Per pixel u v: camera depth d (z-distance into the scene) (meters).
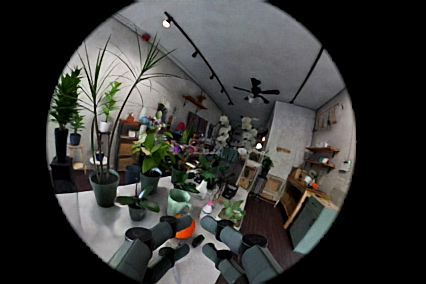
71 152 0.872
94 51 0.742
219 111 5.169
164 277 0.149
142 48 1.365
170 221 0.066
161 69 1.925
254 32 0.839
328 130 1.175
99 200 0.299
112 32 0.784
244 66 1.657
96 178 0.323
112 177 0.393
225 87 2.839
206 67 2.092
